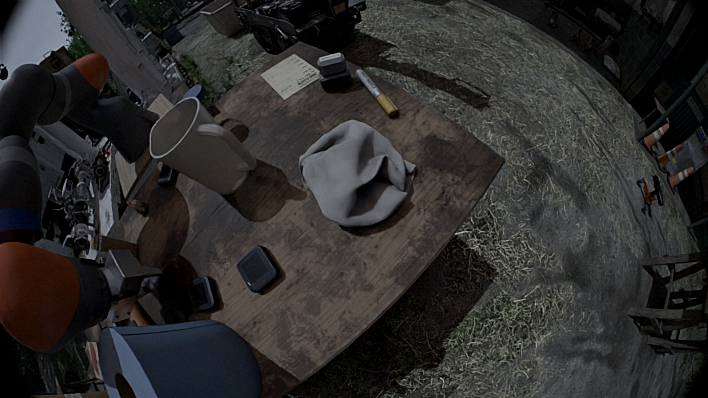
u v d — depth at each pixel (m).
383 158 0.298
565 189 1.092
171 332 0.170
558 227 1.015
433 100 1.448
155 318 0.279
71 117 0.269
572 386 0.572
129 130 0.494
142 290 0.260
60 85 0.138
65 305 0.067
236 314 0.281
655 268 0.638
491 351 0.830
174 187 0.386
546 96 1.394
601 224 0.949
